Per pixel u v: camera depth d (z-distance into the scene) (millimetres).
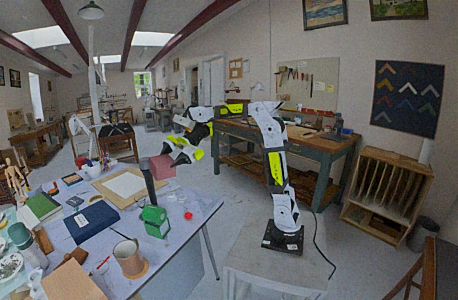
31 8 1099
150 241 556
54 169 2773
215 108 520
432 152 853
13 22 1130
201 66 4083
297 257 460
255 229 600
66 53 3275
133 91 7812
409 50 900
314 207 1310
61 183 905
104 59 5287
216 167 2650
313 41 1720
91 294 257
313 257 450
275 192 487
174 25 3125
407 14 776
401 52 971
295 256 465
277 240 515
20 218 495
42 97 4163
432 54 732
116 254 406
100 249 484
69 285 255
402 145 1171
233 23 2781
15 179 604
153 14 2480
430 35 686
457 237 513
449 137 760
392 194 1211
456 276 196
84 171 1107
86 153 2942
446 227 717
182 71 5142
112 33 2941
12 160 1951
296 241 509
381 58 1155
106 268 416
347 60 1461
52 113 5085
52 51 2800
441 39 617
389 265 886
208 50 3672
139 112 8297
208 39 3576
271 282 397
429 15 620
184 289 867
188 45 4474
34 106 3924
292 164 2439
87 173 1076
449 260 255
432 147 842
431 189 937
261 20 2258
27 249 291
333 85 1668
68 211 652
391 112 1204
